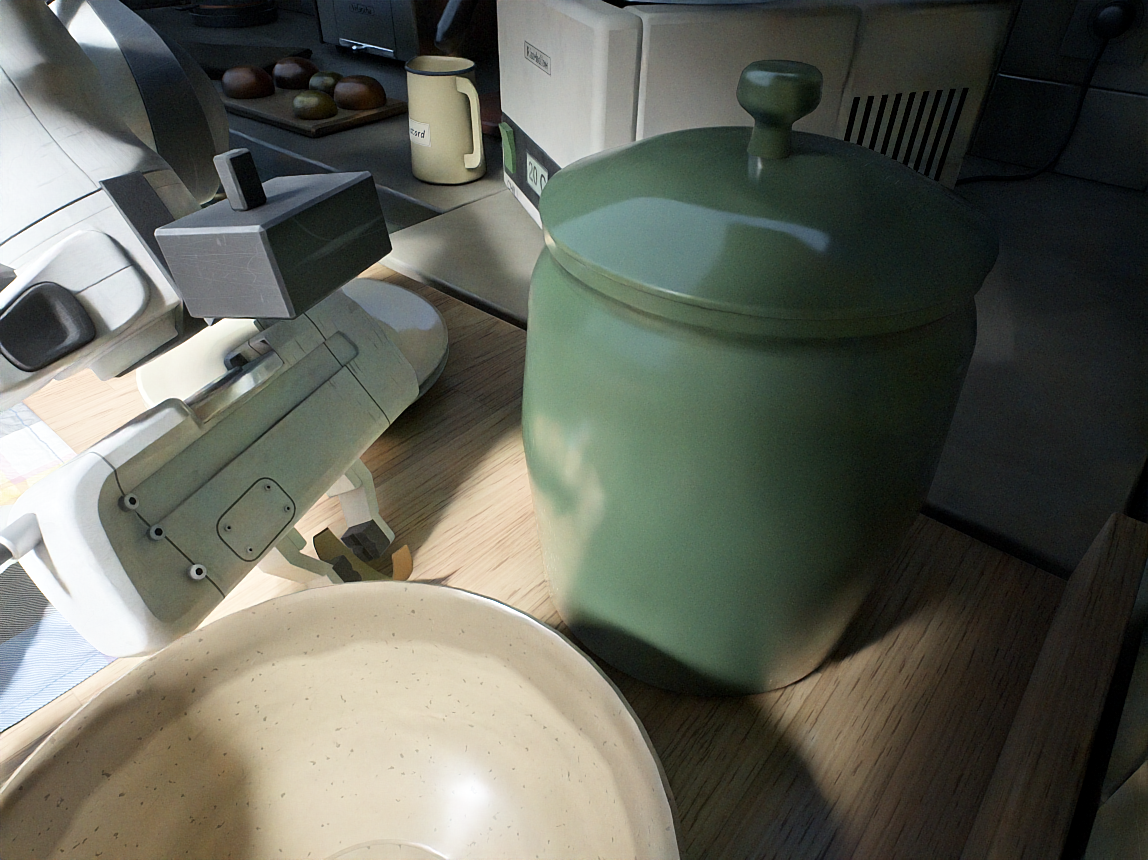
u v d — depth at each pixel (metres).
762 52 0.542
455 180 0.834
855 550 0.256
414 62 0.817
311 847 0.259
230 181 0.240
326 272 0.255
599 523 0.266
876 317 0.204
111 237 0.266
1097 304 0.638
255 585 0.366
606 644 0.317
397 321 0.538
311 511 0.407
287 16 1.668
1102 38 0.793
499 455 0.448
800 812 0.283
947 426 0.257
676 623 0.281
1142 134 0.836
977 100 0.635
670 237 0.218
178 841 0.242
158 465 0.278
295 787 0.265
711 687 0.309
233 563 0.292
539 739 0.257
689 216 0.221
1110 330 0.602
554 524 0.296
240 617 0.247
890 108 0.609
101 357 0.287
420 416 0.478
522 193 0.744
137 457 0.265
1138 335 0.597
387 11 1.225
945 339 0.229
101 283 0.261
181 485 0.286
